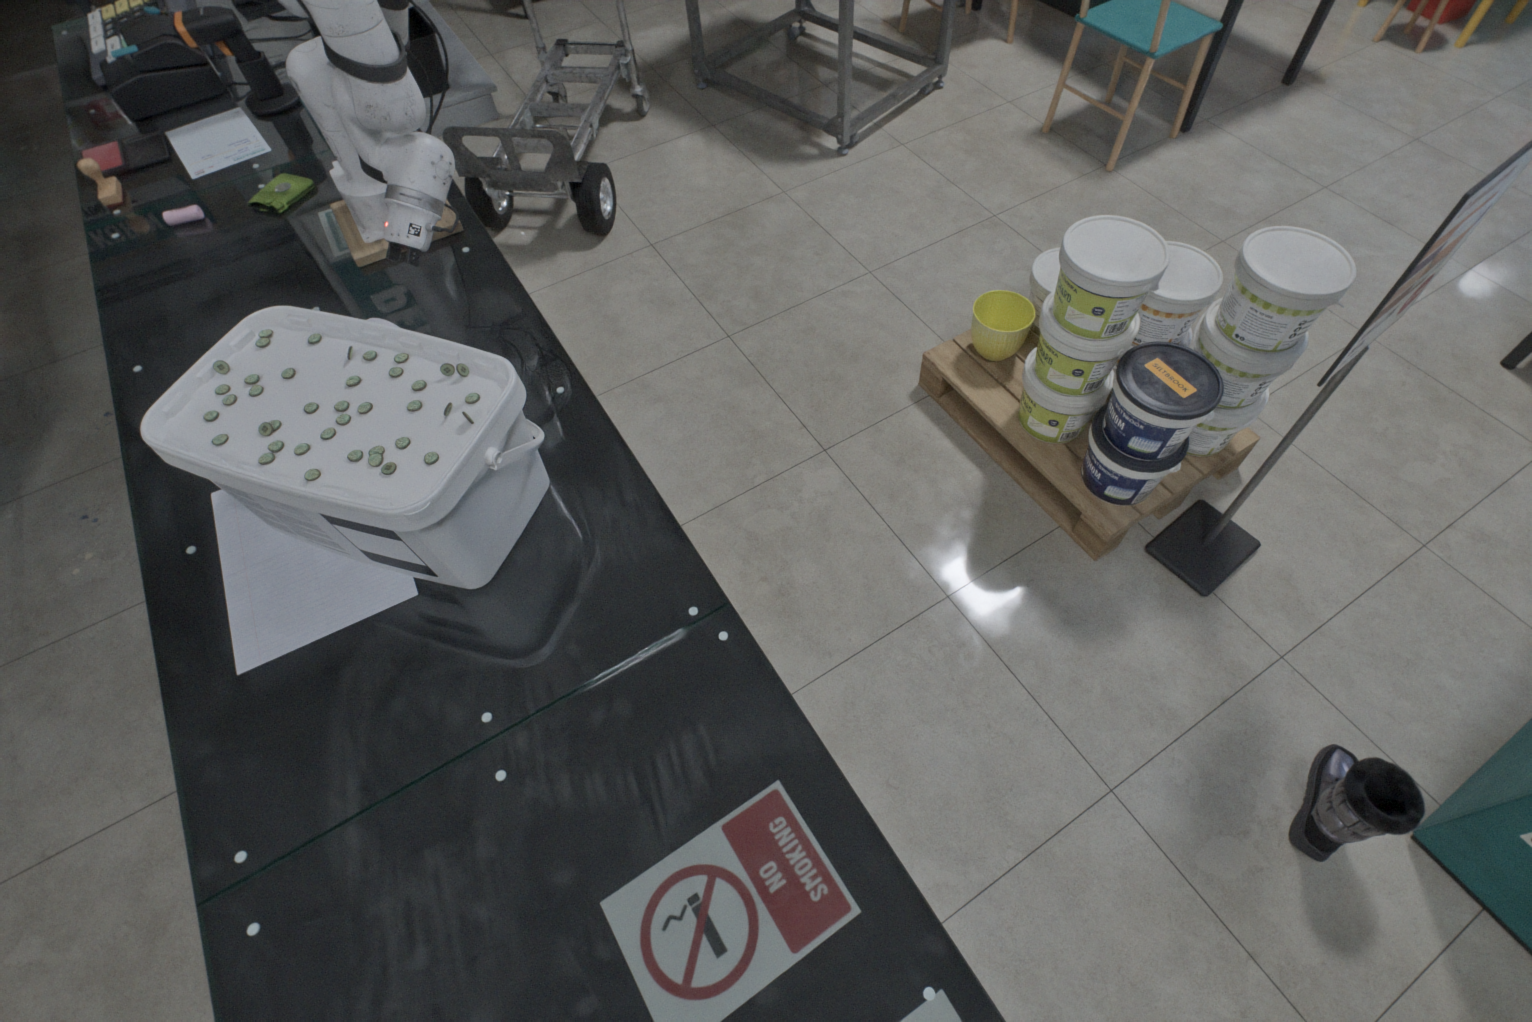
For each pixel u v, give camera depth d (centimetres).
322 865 78.3
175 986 159.8
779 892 76.0
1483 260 279.3
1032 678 193.6
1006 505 223.3
